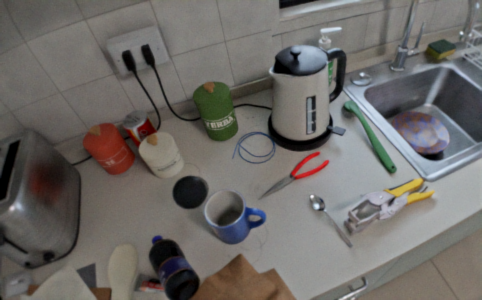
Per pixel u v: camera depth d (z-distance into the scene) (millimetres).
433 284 1236
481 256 1291
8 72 535
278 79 570
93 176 685
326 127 685
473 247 1327
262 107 807
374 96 873
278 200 604
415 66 893
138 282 494
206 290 478
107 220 598
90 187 662
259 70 816
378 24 855
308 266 507
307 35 790
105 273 518
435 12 903
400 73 871
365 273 498
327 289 478
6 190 465
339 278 488
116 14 560
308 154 683
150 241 560
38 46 532
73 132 719
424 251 872
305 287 483
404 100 948
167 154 613
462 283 1220
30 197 455
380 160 655
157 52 620
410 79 883
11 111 599
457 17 960
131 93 711
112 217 603
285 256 523
